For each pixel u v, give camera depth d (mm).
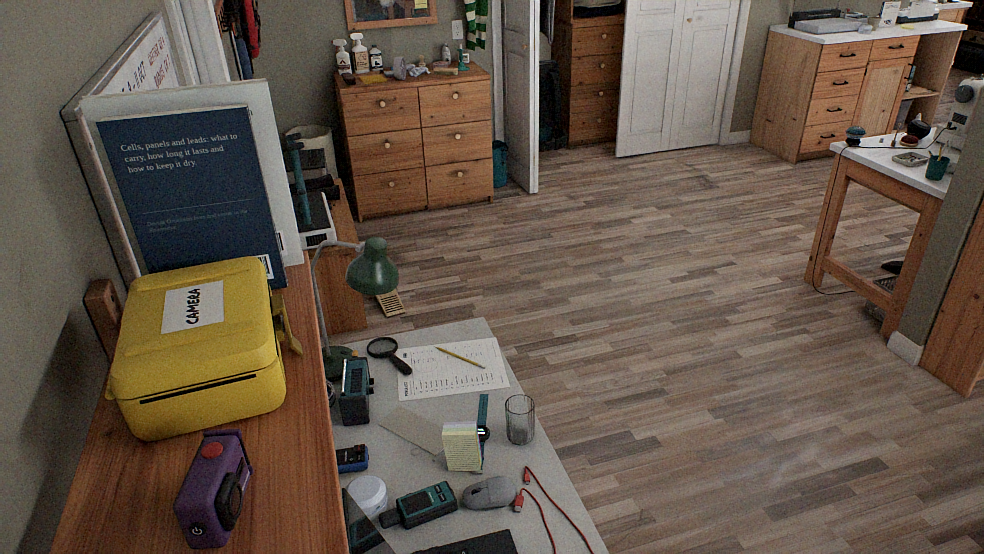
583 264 3648
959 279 2570
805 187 4492
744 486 2282
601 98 5120
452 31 4171
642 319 3173
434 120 3966
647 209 4247
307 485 475
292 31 3891
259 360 509
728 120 5145
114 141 593
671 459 2396
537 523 1281
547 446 1457
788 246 3772
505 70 4386
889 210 4150
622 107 4834
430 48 4186
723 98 5066
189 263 670
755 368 2833
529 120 4211
